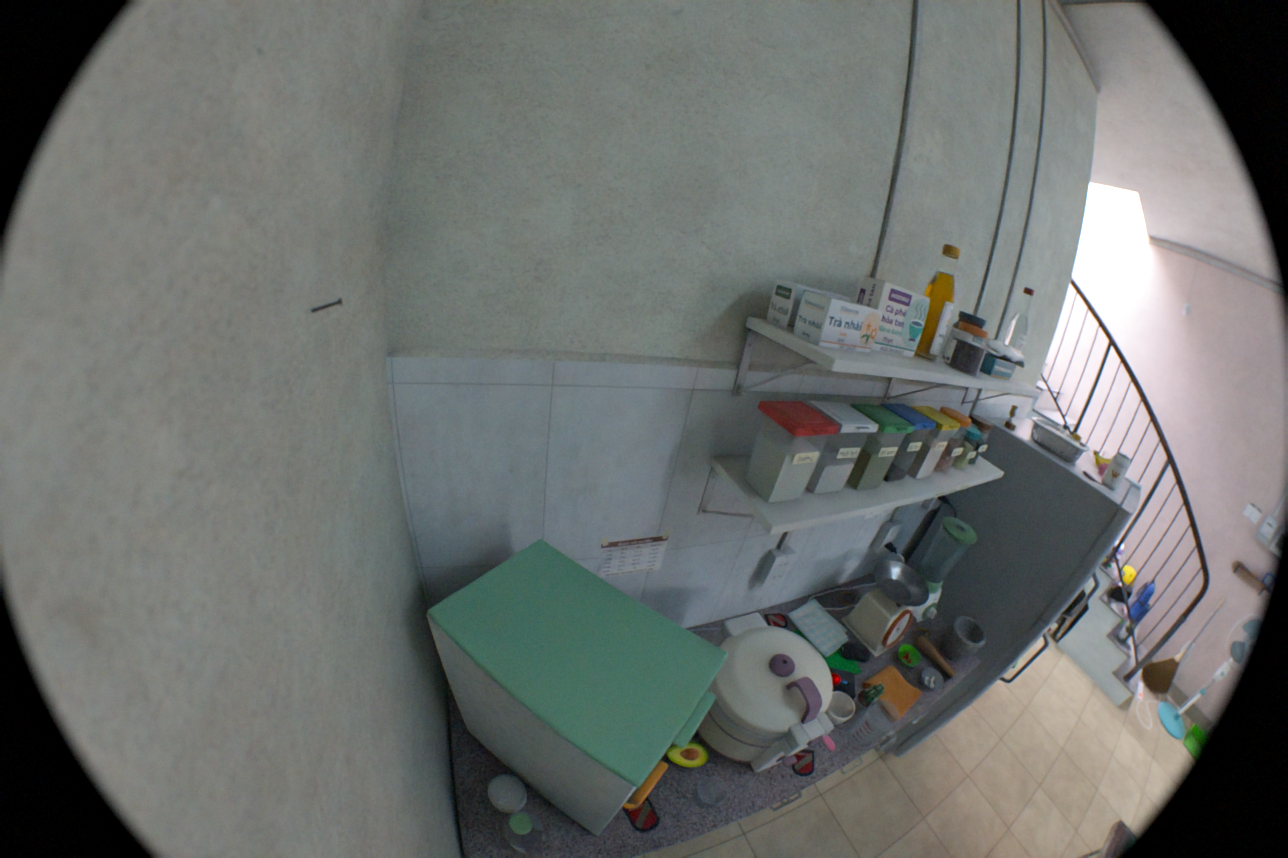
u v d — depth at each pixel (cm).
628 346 66.1
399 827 26.6
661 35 43.8
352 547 36.4
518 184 49.4
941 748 128.7
